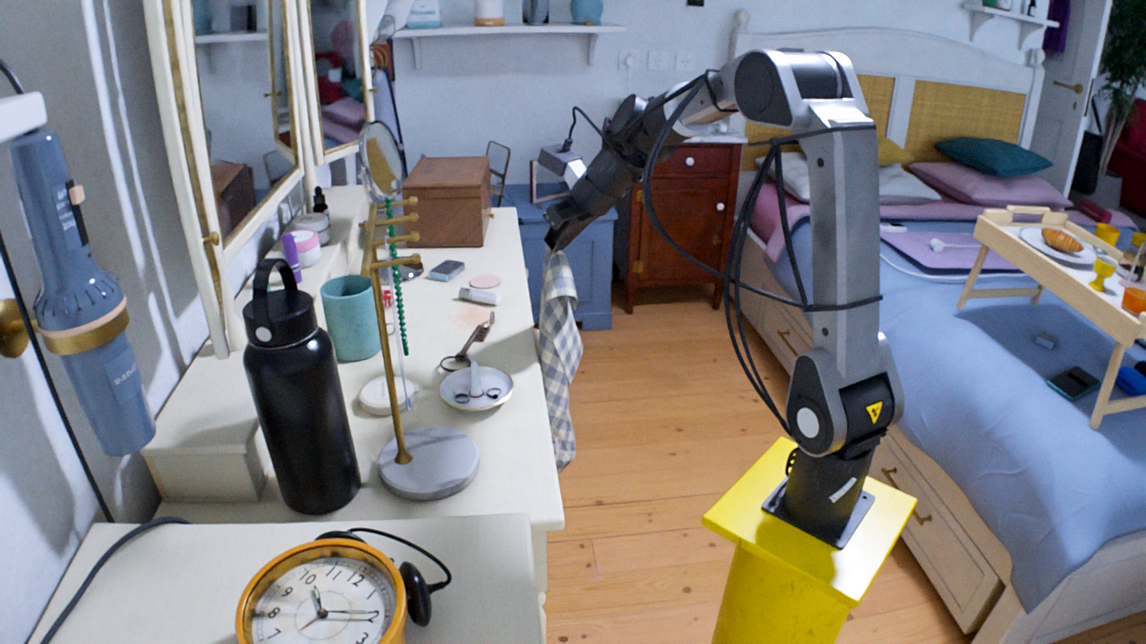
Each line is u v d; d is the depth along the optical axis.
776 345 2.321
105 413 0.470
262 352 0.574
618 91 2.588
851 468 0.545
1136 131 3.422
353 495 0.681
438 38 2.402
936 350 1.414
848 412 0.518
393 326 1.023
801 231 2.087
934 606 1.385
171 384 0.756
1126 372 1.178
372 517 0.663
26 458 0.462
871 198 0.494
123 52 0.628
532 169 2.357
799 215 2.069
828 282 0.511
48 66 0.492
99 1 0.565
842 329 0.510
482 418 0.817
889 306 1.583
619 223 2.677
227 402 0.693
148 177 0.706
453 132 2.590
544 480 0.719
